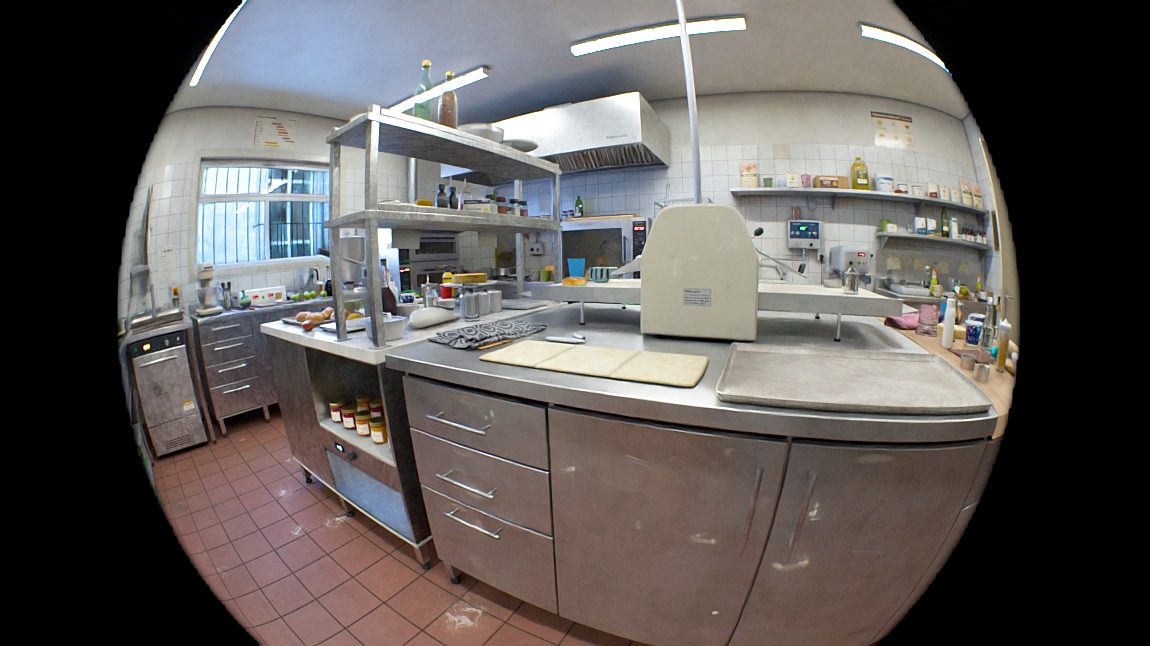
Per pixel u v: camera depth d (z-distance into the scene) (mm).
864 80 2202
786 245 3136
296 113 2806
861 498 507
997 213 1047
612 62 2682
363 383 1585
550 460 812
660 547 714
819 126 2783
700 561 674
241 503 1349
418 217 1157
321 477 1487
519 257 2101
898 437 448
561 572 858
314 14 1440
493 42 2297
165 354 1518
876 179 2495
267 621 682
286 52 1738
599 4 1867
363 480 1251
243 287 2601
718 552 653
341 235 3506
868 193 2475
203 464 1561
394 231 1382
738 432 1173
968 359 573
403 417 1134
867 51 1728
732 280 980
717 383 652
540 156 3122
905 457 462
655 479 699
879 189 2482
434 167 4580
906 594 418
